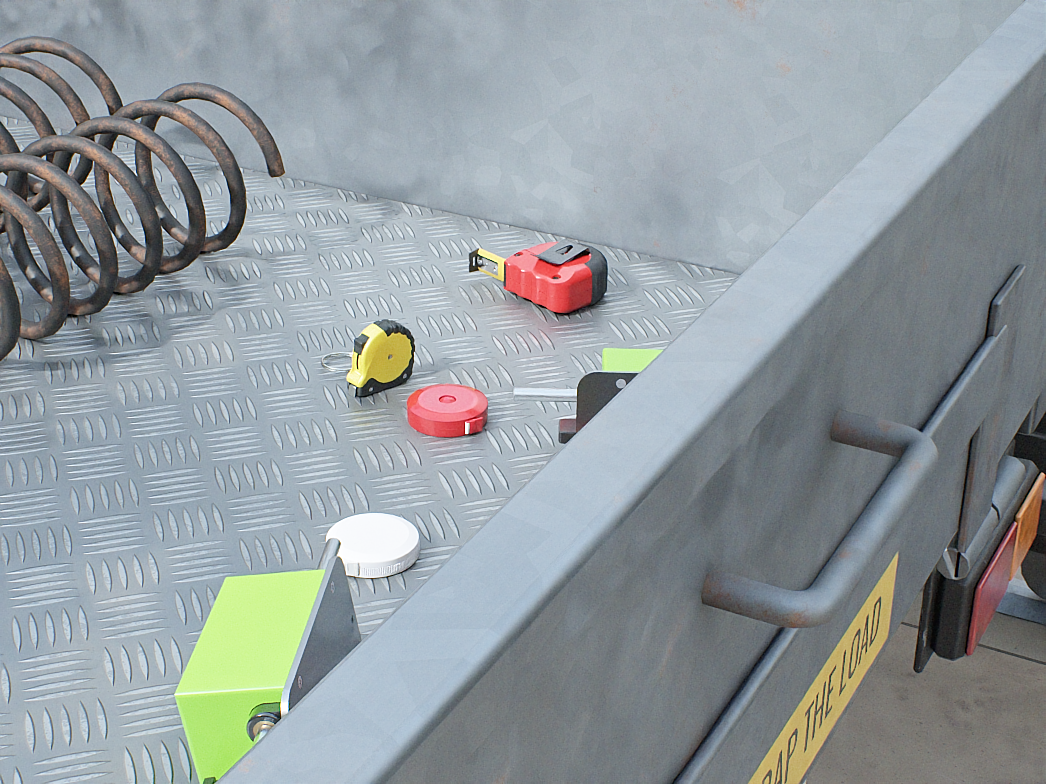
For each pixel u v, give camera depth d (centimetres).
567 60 140.0
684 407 58.1
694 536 66.4
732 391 59.8
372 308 134.4
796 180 135.3
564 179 144.3
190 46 155.9
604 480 54.1
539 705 56.7
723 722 73.5
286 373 125.4
